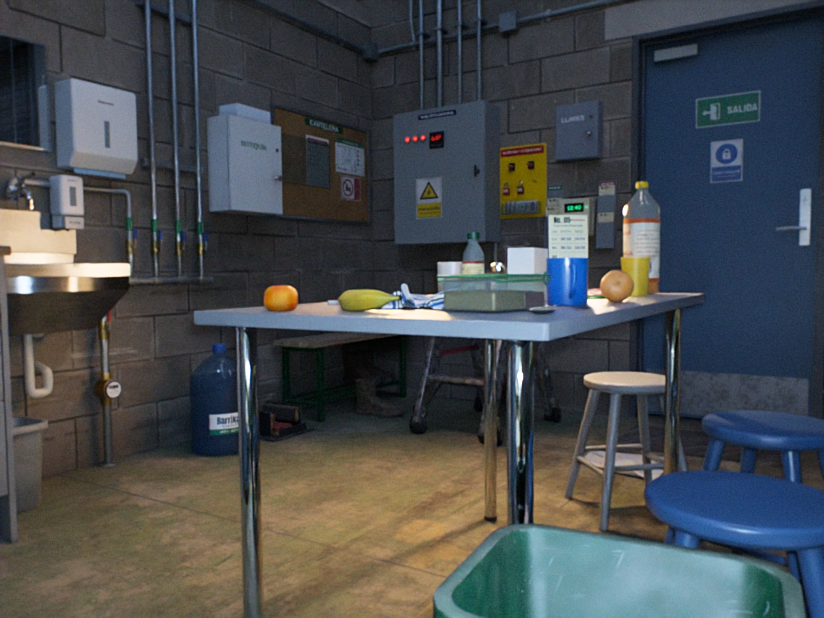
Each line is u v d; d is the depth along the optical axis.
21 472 2.333
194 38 3.238
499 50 4.050
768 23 3.358
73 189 2.712
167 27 3.181
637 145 3.649
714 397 3.612
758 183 3.446
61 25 2.756
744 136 3.468
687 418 3.710
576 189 3.844
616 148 3.713
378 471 2.785
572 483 2.411
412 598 1.699
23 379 2.661
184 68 3.266
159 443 3.194
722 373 3.585
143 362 3.115
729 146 3.507
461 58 4.116
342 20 4.267
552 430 3.466
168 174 3.204
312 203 4.049
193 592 1.744
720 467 2.789
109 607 1.670
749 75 3.441
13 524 2.084
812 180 3.320
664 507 1.043
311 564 1.903
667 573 0.757
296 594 1.727
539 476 2.694
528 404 0.992
